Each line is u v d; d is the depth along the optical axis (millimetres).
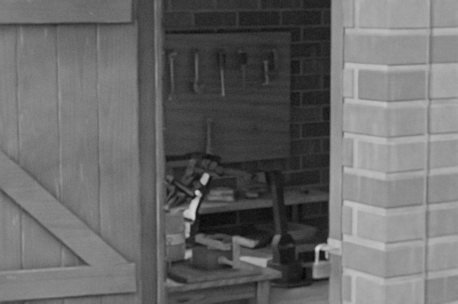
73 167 3608
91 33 3568
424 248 2879
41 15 3498
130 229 3683
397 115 2782
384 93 2763
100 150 3624
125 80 3616
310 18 6169
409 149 2811
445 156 2868
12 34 3504
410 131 2806
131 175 3661
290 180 6230
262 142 6083
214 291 4184
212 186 6007
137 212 3682
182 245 4334
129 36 3601
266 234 5866
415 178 2831
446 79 2838
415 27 2777
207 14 5876
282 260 4645
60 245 3629
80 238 3621
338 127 2907
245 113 6014
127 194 3666
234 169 4759
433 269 2891
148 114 3685
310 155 6277
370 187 2832
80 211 3632
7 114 3531
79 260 3651
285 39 6076
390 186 2797
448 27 2827
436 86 2826
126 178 3658
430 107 2829
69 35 3551
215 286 4183
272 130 6104
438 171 2866
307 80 6206
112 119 3621
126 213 3673
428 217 2867
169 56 5734
